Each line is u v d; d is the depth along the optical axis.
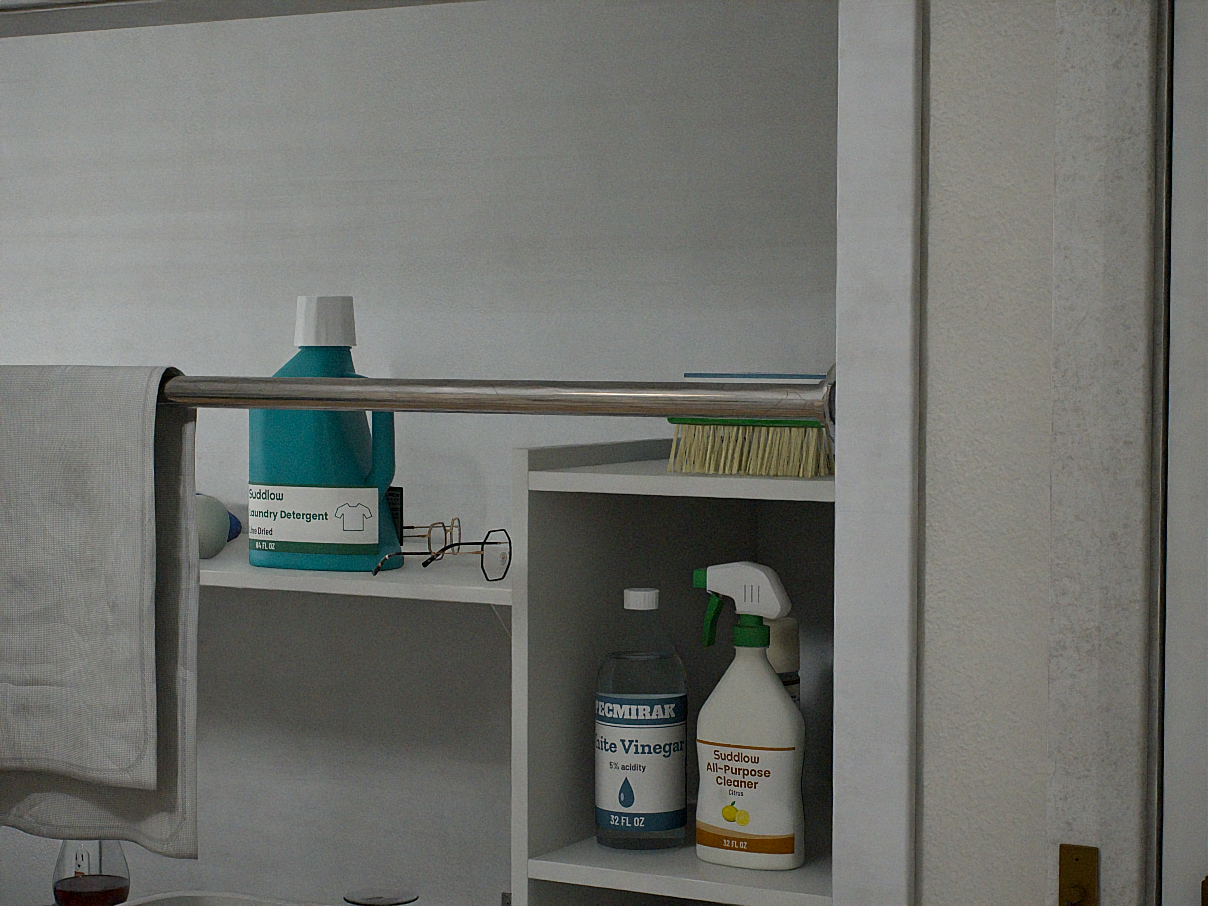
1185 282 1.446
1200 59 1.436
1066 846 1.475
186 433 1.920
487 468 2.839
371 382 1.791
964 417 1.516
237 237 3.003
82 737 1.929
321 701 2.970
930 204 1.521
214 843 3.061
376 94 2.893
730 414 1.648
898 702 1.532
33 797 2.010
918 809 1.542
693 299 2.697
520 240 2.803
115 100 3.089
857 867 1.550
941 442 1.524
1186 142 1.442
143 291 3.080
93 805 1.990
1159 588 1.460
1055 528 1.473
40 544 1.944
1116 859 1.466
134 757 1.909
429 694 2.892
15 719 1.961
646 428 2.733
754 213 2.656
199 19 1.914
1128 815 1.462
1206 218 1.438
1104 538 1.459
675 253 2.705
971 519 1.516
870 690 1.541
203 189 3.026
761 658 2.233
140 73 3.067
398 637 2.910
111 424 1.897
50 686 1.949
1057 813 1.480
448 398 1.754
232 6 1.838
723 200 2.674
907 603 1.526
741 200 2.663
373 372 2.912
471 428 2.847
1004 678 1.510
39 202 3.158
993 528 1.510
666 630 2.493
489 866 2.861
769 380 2.326
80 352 3.135
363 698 2.939
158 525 1.936
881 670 1.536
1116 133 1.446
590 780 2.365
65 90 3.129
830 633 2.632
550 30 2.772
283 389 1.827
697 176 2.688
